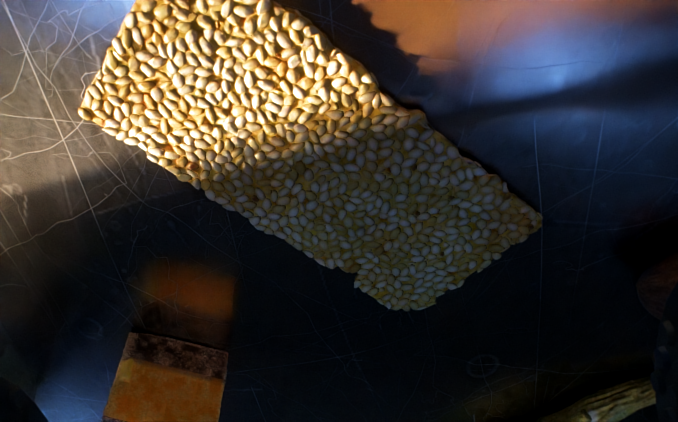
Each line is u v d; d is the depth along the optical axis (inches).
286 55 4.43
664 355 2.75
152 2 4.23
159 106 4.78
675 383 2.73
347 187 5.21
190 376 6.58
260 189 5.28
